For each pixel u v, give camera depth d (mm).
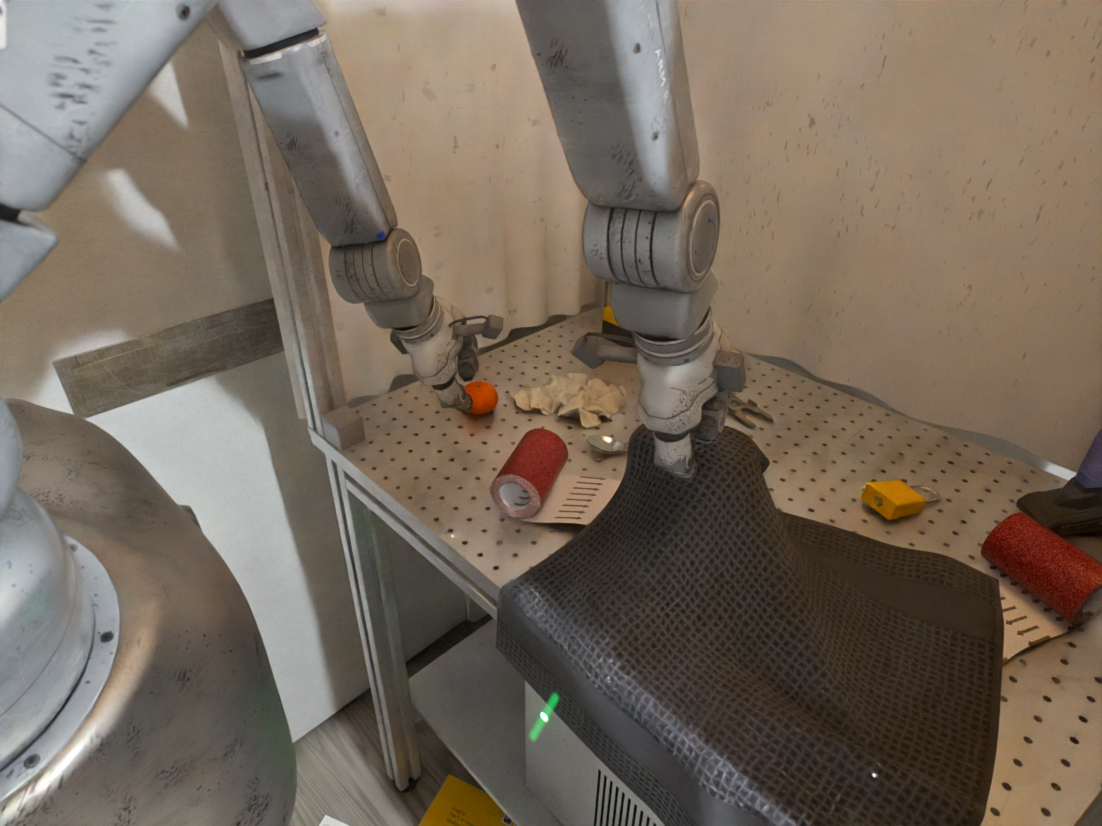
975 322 844
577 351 565
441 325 764
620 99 336
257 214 771
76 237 795
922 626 630
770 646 583
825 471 833
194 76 818
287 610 1240
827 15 844
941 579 661
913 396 925
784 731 524
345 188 603
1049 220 763
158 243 859
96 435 502
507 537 727
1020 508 761
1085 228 750
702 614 614
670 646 601
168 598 367
